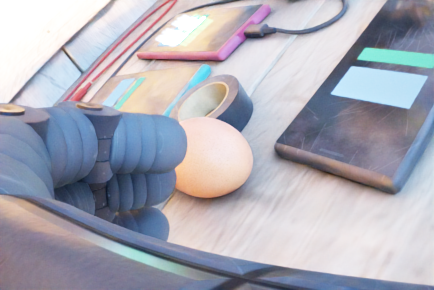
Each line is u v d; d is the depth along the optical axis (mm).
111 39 623
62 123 63
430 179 172
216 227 227
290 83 284
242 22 372
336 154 199
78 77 598
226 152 215
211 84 299
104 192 93
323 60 282
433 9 234
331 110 223
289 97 273
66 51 582
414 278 146
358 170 186
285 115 262
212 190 221
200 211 243
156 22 555
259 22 373
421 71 204
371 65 231
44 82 564
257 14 371
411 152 175
